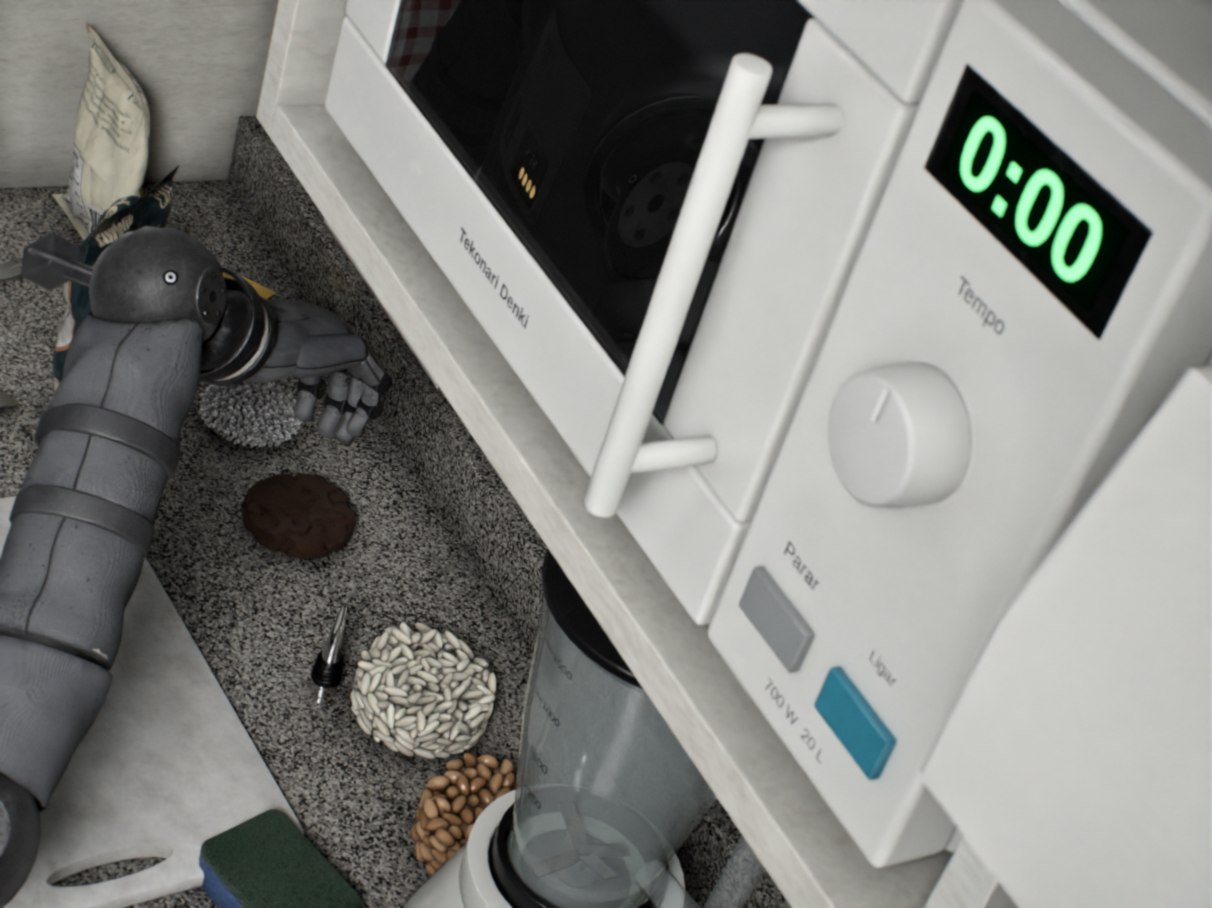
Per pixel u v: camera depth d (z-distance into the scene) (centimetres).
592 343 77.5
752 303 68.8
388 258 89.4
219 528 162.3
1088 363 56.2
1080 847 45.6
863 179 63.3
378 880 139.4
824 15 64.1
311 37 95.6
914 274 61.8
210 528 162.0
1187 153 53.7
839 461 62.2
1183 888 43.1
